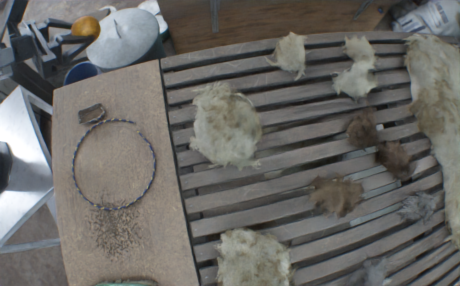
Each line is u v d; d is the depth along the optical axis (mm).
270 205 530
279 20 1059
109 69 979
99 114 578
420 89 559
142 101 586
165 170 546
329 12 1039
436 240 503
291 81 607
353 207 481
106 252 500
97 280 483
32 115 674
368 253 502
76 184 530
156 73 605
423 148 565
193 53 620
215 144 503
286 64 581
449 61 533
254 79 602
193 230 516
